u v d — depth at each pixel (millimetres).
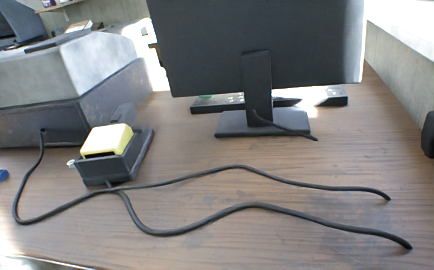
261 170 417
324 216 325
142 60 751
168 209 380
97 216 392
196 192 399
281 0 400
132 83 699
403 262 257
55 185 478
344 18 395
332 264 272
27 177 518
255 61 440
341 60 431
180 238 334
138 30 2058
